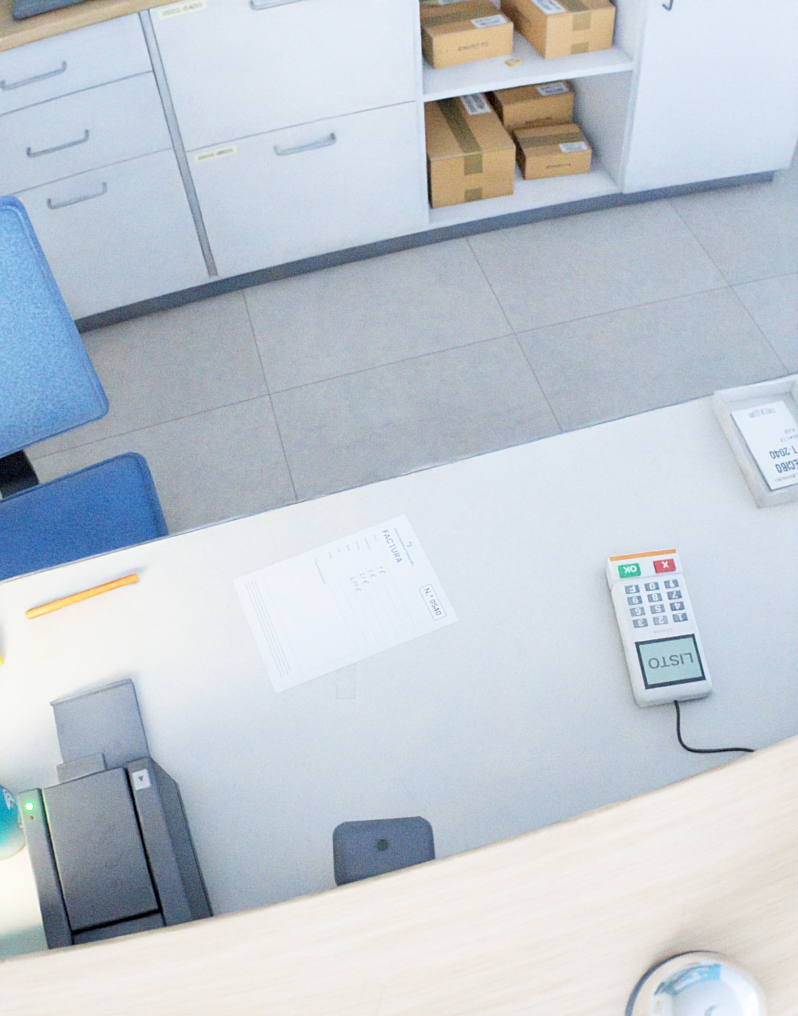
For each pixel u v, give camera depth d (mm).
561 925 524
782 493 1030
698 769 893
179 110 1791
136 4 1539
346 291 2315
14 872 867
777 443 1089
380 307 2278
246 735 941
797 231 2379
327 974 516
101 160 1833
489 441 2043
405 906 537
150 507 1456
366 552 1049
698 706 930
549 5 1943
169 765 926
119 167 1862
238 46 1704
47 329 1255
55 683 981
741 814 552
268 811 897
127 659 993
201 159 1910
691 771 893
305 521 1076
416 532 1060
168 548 1066
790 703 923
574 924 524
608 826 556
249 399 2144
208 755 931
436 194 2270
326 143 1930
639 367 2136
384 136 1995
